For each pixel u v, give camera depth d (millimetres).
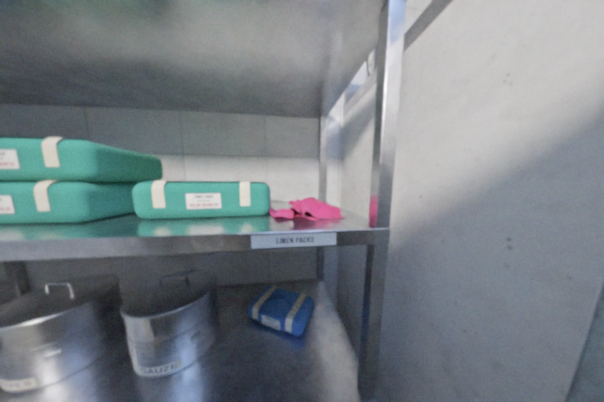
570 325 136
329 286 757
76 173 276
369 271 287
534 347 157
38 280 588
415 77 297
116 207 334
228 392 330
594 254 125
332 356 403
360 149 513
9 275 550
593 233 125
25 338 308
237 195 333
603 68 119
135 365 353
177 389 333
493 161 189
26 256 203
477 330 206
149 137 574
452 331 238
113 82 407
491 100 189
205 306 402
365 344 303
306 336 456
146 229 252
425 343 284
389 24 224
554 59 142
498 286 186
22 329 305
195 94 467
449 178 241
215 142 606
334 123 655
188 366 377
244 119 608
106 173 307
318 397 323
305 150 654
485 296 198
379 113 251
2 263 566
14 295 424
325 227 270
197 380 350
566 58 136
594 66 123
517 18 164
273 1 225
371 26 261
